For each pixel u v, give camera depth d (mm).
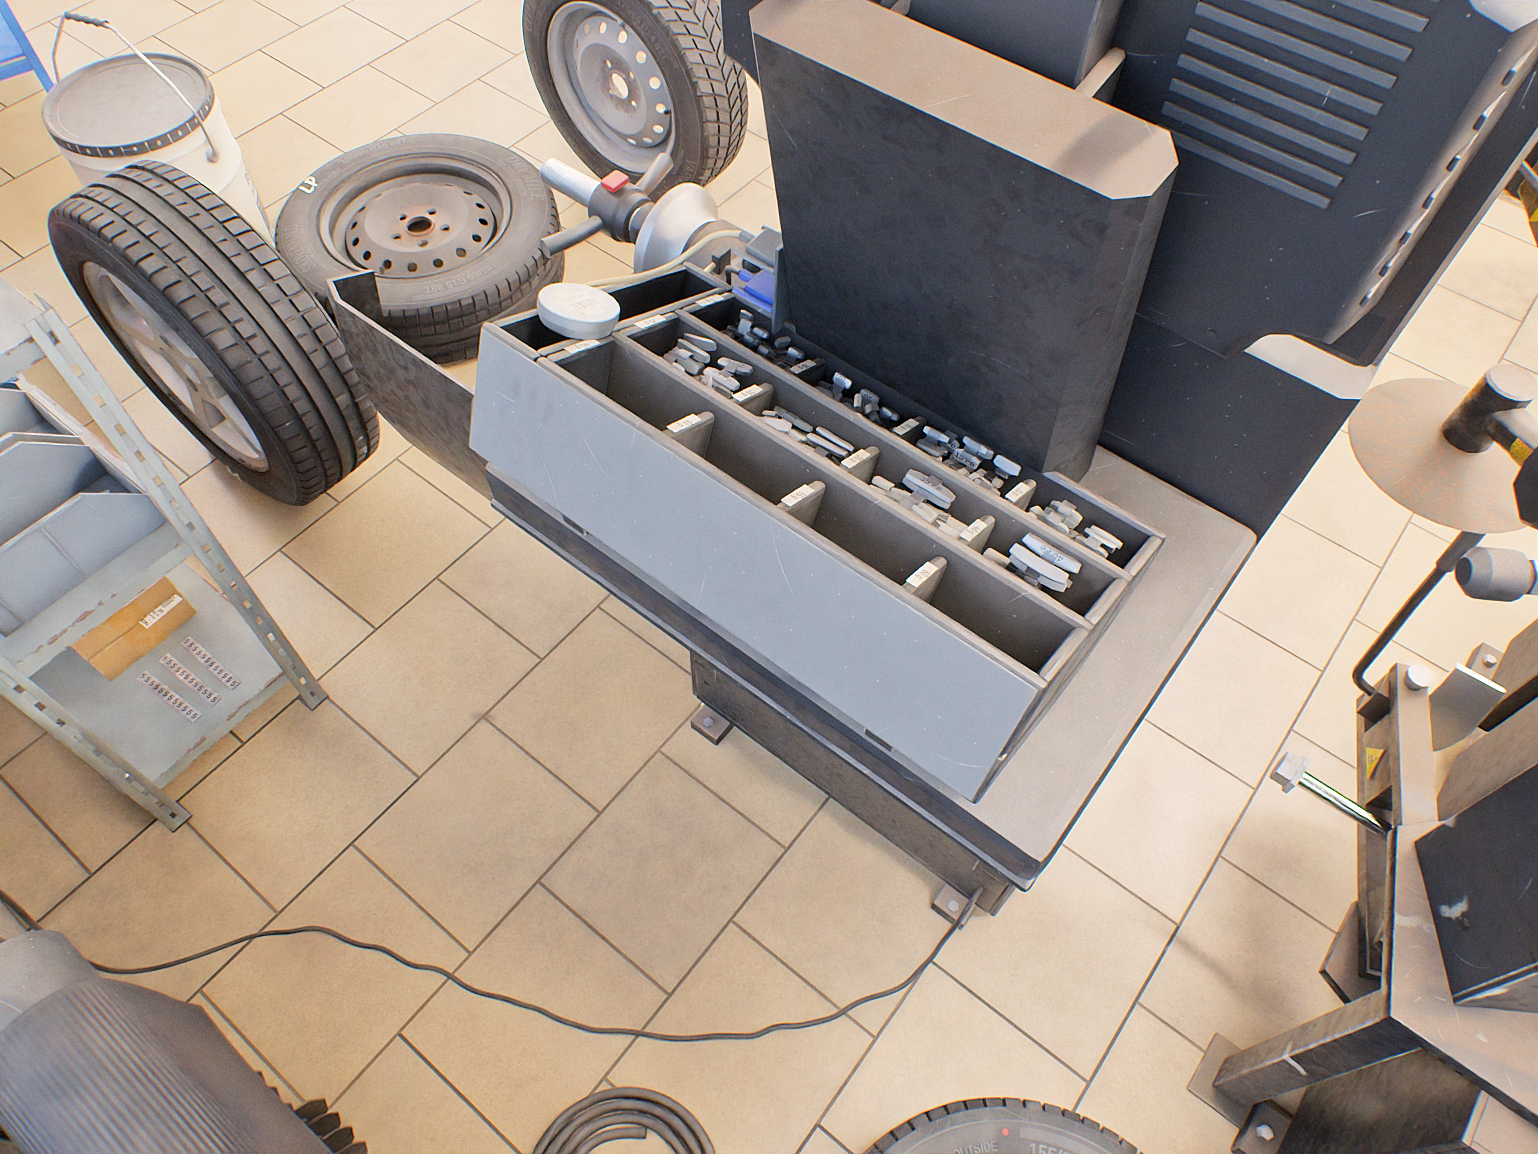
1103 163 637
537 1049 1603
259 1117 958
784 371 941
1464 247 2633
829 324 961
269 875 1737
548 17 2395
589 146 2613
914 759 789
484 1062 1591
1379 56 592
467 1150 1528
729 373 946
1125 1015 1644
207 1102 907
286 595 2027
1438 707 1566
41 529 1329
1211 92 668
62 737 1473
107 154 2123
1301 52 614
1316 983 1675
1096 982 1670
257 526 2112
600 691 1929
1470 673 1519
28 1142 869
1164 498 1016
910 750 787
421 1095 1566
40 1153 863
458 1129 1542
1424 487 1197
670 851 1771
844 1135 1547
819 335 990
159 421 2254
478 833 1781
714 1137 1543
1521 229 2674
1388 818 1549
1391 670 1586
